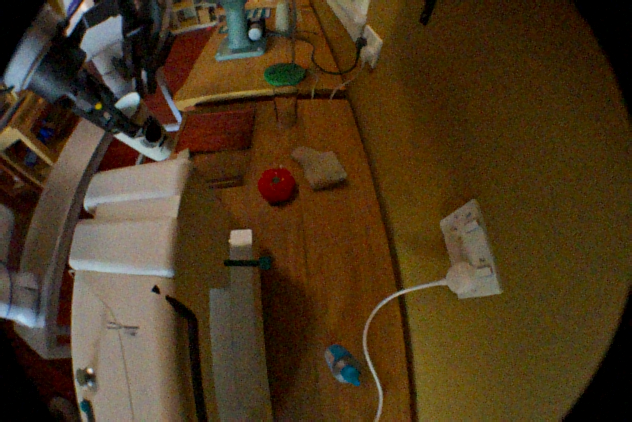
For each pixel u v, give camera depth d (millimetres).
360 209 474
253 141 542
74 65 111
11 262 786
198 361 112
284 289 391
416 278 358
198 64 711
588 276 72
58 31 76
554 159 108
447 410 207
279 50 765
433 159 296
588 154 73
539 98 110
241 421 184
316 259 420
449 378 227
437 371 260
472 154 214
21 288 244
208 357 150
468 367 195
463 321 225
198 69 692
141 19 193
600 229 65
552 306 102
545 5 62
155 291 116
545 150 116
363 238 445
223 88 630
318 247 431
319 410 289
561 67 77
